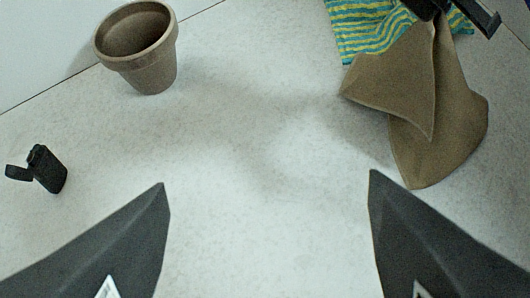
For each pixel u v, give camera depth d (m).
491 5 0.448
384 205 0.072
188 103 0.534
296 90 0.492
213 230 0.417
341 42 0.508
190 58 0.584
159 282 0.400
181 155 0.488
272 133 0.466
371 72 0.401
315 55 0.515
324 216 0.387
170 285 0.395
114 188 0.489
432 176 0.350
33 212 0.504
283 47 0.541
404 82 0.365
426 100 0.334
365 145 0.417
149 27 0.559
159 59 0.487
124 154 0.516
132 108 0.560
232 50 0.568
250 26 0.587
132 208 0.088
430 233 0.055
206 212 0.433
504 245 0.284
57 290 0.060
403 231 0.062
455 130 0.323
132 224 0.082
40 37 0.579
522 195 0.301
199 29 0.617
